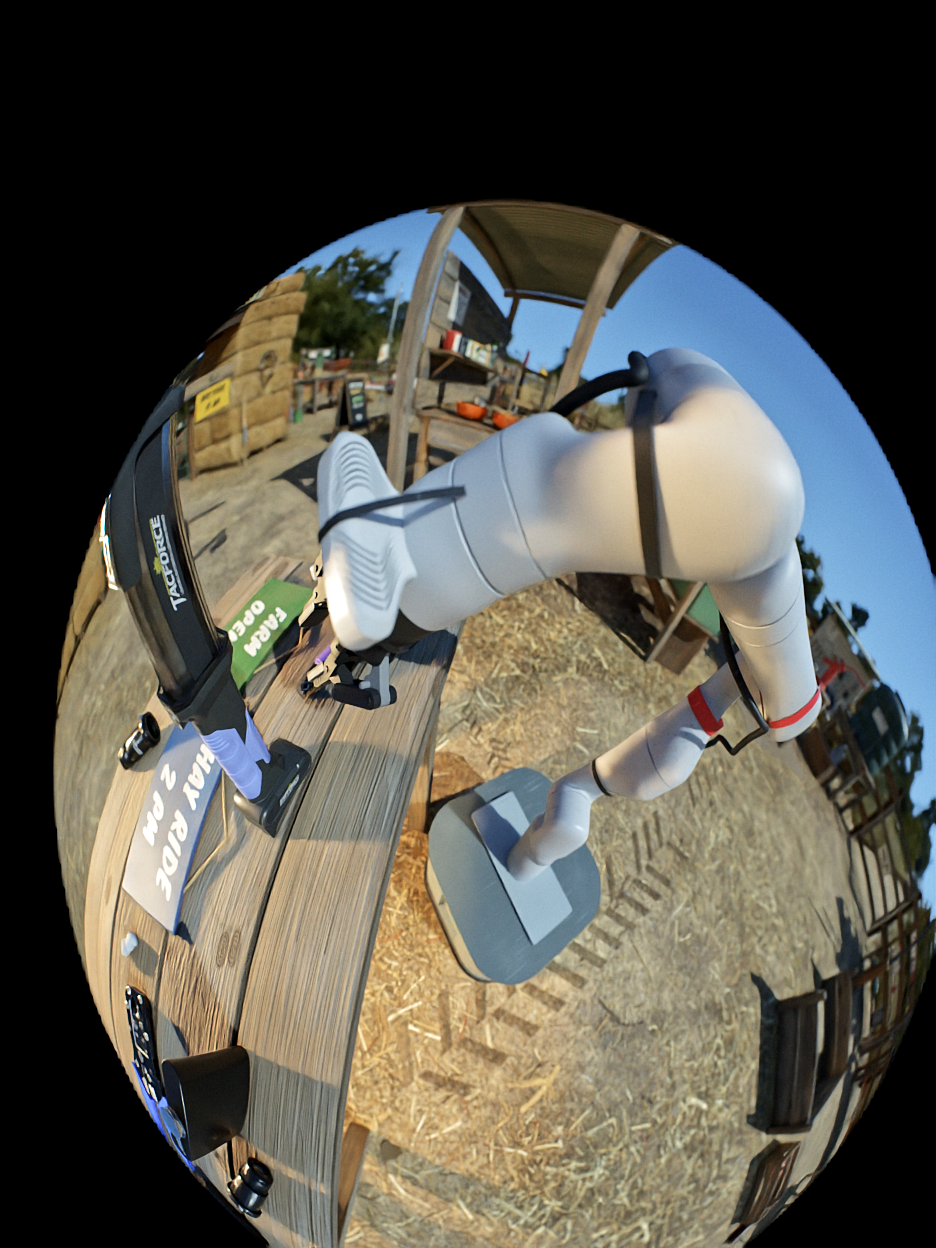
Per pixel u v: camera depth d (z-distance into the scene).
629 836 1.352
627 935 1.124
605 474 0.081
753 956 1.248
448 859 0.762
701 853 1.454
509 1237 0.460
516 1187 0.582
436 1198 0.507
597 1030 0.918
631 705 1.812
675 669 2.202
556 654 1.794
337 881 0.264
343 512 0.093
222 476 2.011
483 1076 0.760
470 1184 0.561
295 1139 0.135
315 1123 0.152
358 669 0.385
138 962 0.119
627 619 2.376
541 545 0.113
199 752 0.247
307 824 0.277
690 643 1.999
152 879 0.165
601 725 1.631
